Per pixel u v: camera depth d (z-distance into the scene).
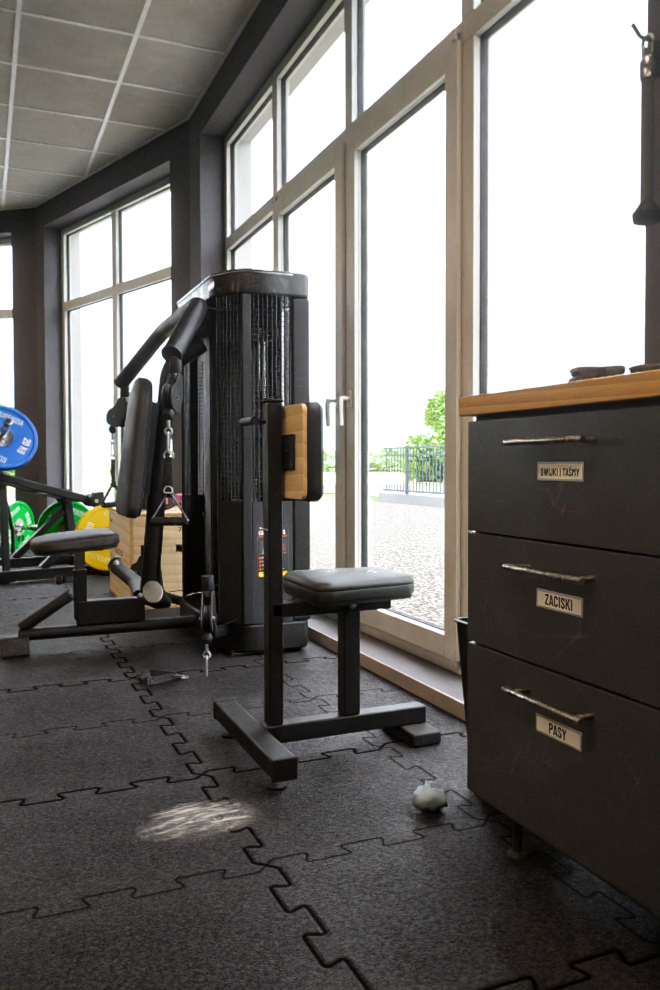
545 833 1.390
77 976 1.227
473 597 1.584
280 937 1.328
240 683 2.867
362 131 3.369
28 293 7.470
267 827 1.730
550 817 1.377
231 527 3.273
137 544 4.297
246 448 3.223
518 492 1.446
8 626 3.883
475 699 1.583
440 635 2.855
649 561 1.164
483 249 2.675
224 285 3.247
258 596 3.263
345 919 1.380
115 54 4.658
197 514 4.046
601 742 1.260
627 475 1.201
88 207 6.771
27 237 7.454
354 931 1.344
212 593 2.974
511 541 1.467
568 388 1.299
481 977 1.223
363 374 3.490
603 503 1.248
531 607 1.417
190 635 3.671
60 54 4.655
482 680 1.560
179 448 5.721
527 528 1.424
